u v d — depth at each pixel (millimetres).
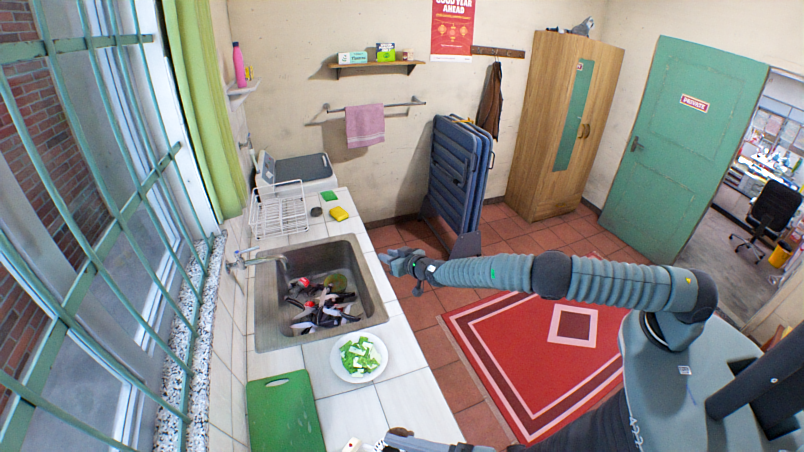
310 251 1361
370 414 743
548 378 1544
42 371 178
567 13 2132
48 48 215
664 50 1715
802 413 241
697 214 1853
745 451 237
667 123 1917
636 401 376
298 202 1659
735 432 267
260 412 710
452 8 1857
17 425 125
